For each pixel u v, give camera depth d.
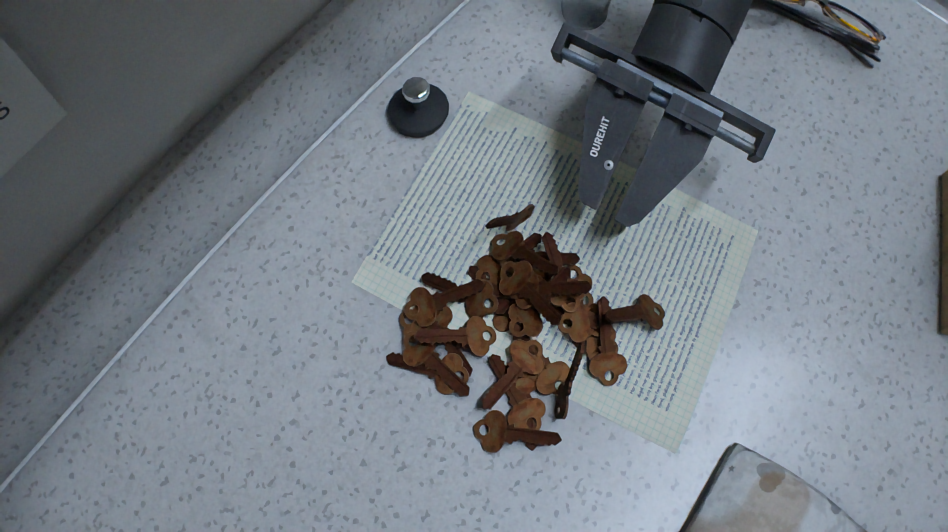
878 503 0.380
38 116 0.277
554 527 0.380
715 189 0.461
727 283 0.435
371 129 0.478
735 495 0.365
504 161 0.468
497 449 0.393
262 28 0.376
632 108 0.397
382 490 0.388
